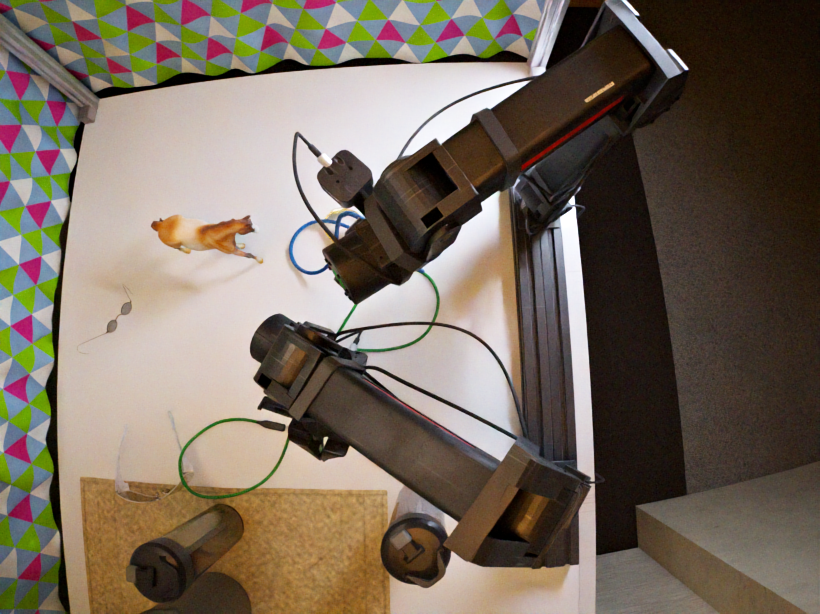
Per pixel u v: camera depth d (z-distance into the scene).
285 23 0.760
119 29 0.699
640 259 1.609
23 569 0.642
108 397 0.782
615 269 1.603
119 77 0.837
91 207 0.836
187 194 0.838
